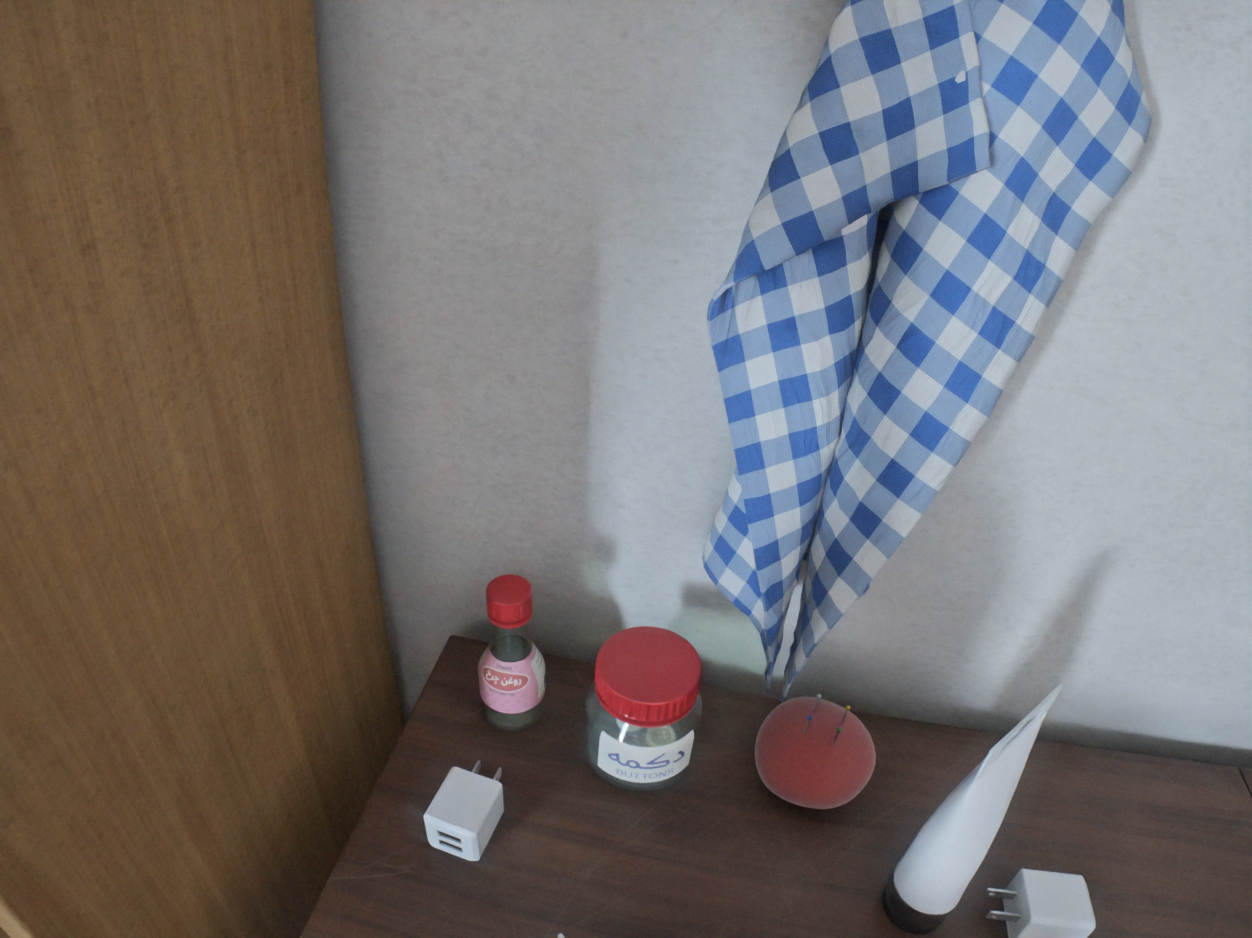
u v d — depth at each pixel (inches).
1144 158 12.55
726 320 12.73
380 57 14.49
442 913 15.14
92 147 9.47
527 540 20.21
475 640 21.37
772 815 17.36
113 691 11.49
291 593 16.75
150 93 10.26
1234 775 18.12
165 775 13.00
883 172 11.62
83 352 10.02
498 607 17.05
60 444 9.87
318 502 17.39
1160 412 14.87
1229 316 13.56
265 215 13.62
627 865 16.26
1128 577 17.05
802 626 15.50
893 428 12.68
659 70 13.66
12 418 9.01
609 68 13.82
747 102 13.65
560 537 19.92
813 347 12.82
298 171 14.35
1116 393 14.89
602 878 15.98
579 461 18.57
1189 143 12.23
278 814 17.27
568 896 15.62
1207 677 18.05
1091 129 10.57
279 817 17.33
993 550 17.46
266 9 12.32
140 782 12.32
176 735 13.22
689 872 16.17
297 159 14.24
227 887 15.34
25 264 8.81
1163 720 19.08
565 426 18.14
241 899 15.95
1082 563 17.13
